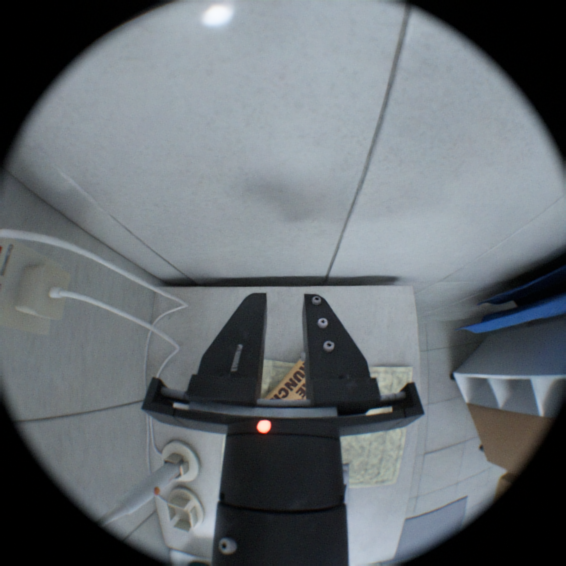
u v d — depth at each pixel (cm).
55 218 15.5
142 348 32.5
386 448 25.7
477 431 78.5
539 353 46.4
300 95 9.0
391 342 31.6
